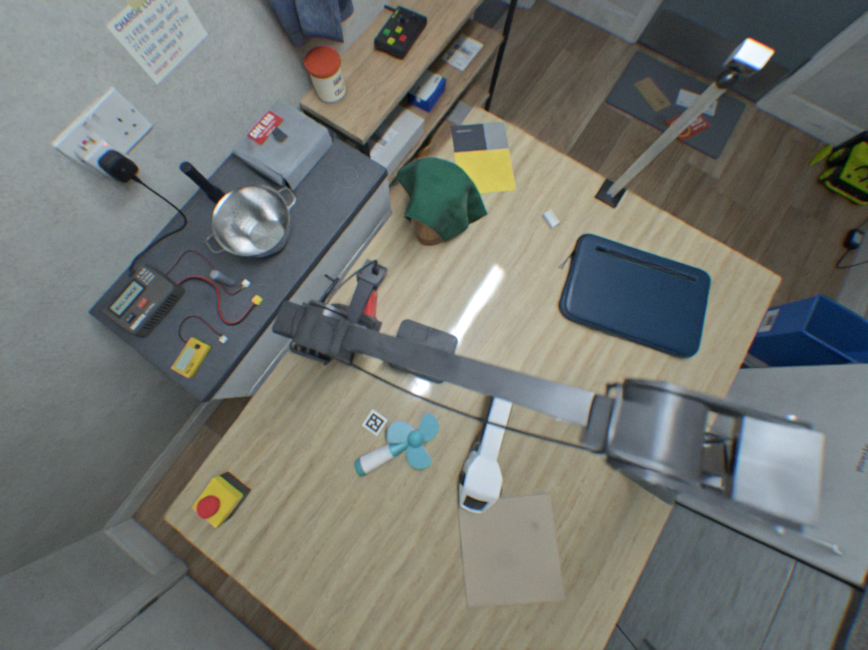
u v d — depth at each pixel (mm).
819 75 1583
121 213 685
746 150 1757
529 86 1850
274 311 723
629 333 714
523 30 1931
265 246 736
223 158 815
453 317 752
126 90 573
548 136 1782
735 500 237
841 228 1661
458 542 658
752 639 716
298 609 636
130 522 1386
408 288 767
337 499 676
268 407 714
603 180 821
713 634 783
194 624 1203
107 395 932
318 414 710
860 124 1638
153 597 1184
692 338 710
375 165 792
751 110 1808
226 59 686
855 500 689
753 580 778
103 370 872
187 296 728
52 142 530
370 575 647
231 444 699
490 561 642
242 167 793
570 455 690
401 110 1163
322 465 689
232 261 744
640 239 788
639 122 1797
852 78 1527
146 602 1154
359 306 557
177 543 1389
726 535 889
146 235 759
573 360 730
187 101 669
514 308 755
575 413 294
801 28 1495
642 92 1826
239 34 679
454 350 700
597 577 643
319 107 886
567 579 643
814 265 1621
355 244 903
